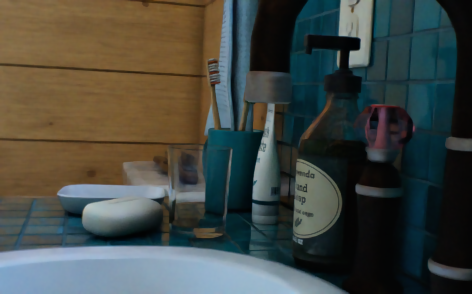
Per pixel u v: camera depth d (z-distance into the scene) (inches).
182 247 20.97
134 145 56.79
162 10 56.14
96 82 55.16
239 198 30.11
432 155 19.19
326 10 27.74
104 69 55.25
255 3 31.85
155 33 56.19
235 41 31.91
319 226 20.00
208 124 35.36
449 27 18.55
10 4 52.35
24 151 54.03
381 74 22.55
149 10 55.80
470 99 13.56
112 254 19.70
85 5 54.14
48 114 54.27
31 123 53.94
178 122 57.76
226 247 22.99
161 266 19.82
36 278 18.67
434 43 19.20
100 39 54.83
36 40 53.28
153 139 57.25
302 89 30.49
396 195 17.53
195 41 57.35
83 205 27.07
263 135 27.63
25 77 53.37
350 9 24.65
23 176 54.24
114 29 55.09
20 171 54.12
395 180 17.64
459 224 13.74
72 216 27.11
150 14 55.87
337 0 26.62
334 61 26.88
